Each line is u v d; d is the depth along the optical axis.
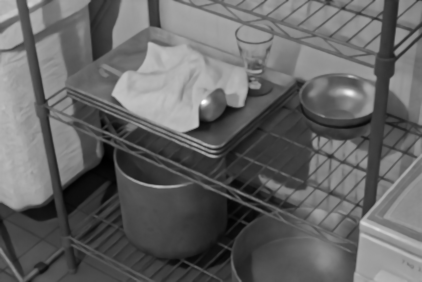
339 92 2.071
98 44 2.641
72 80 2.153
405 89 2.056
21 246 2.629
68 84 2.136
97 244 2.416
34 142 2.361
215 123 2.031
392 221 1.438
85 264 2.565
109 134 2.060
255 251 2.373
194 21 2.347
